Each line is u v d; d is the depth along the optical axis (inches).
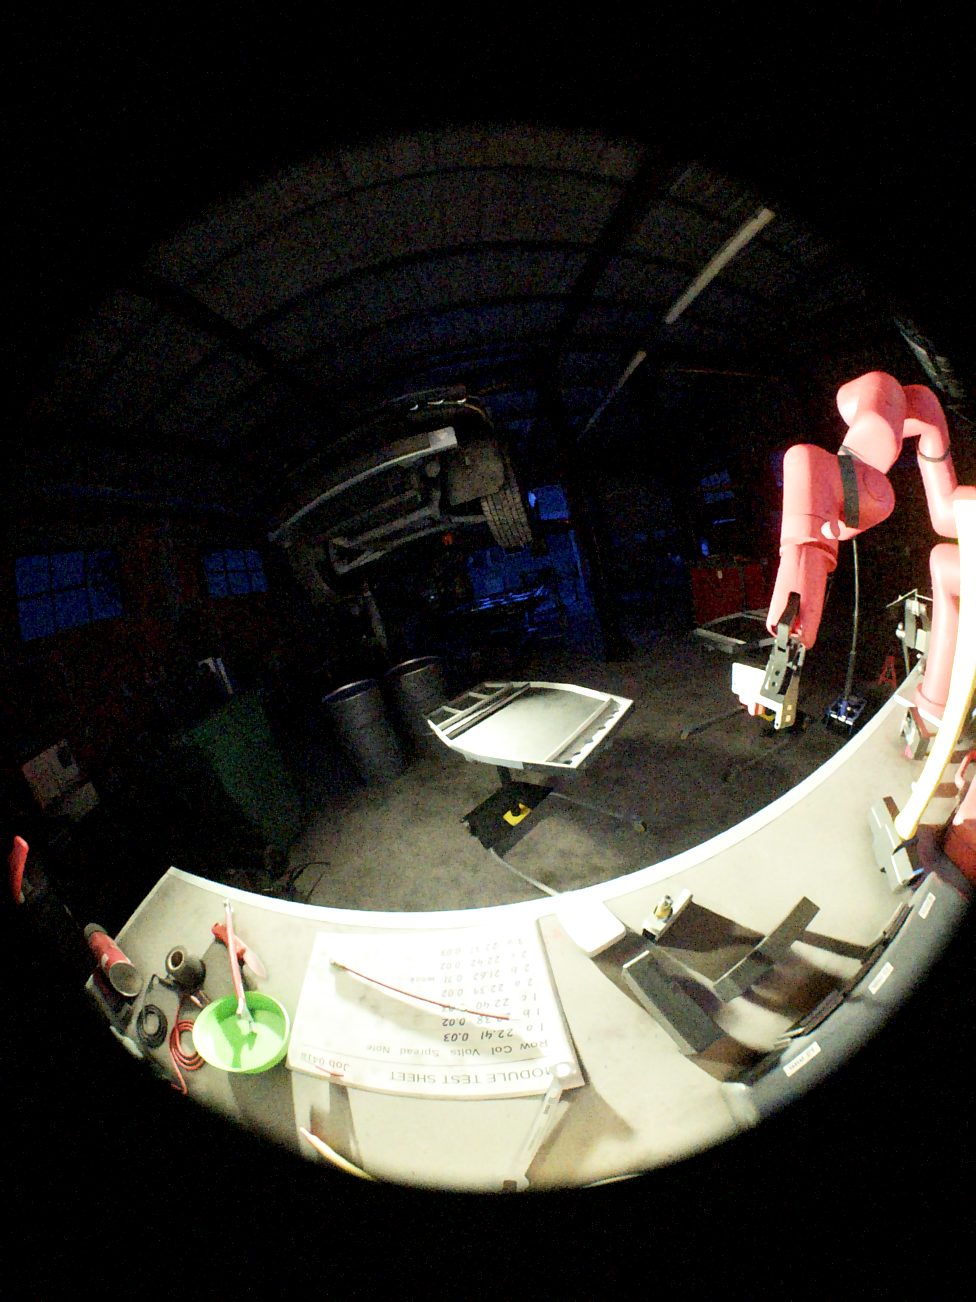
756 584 84.06
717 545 148.93
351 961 8.23
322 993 6.18
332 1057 3.03
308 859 53.47
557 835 51.88
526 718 43.36
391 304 72.80
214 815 47.91
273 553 197.48
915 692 7.88
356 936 9.73
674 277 50.69
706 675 93.84
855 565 30.16
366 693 78.93
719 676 89.84
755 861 8.36
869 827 5.24
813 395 87.98
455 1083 2.77
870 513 5.11
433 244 39.55
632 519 336.38
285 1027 3.66
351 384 126.40
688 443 280.01
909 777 4.84
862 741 9.61
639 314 91.55
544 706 45.60
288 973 6.79
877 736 8.88
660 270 48.92
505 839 54.14
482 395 180.39
